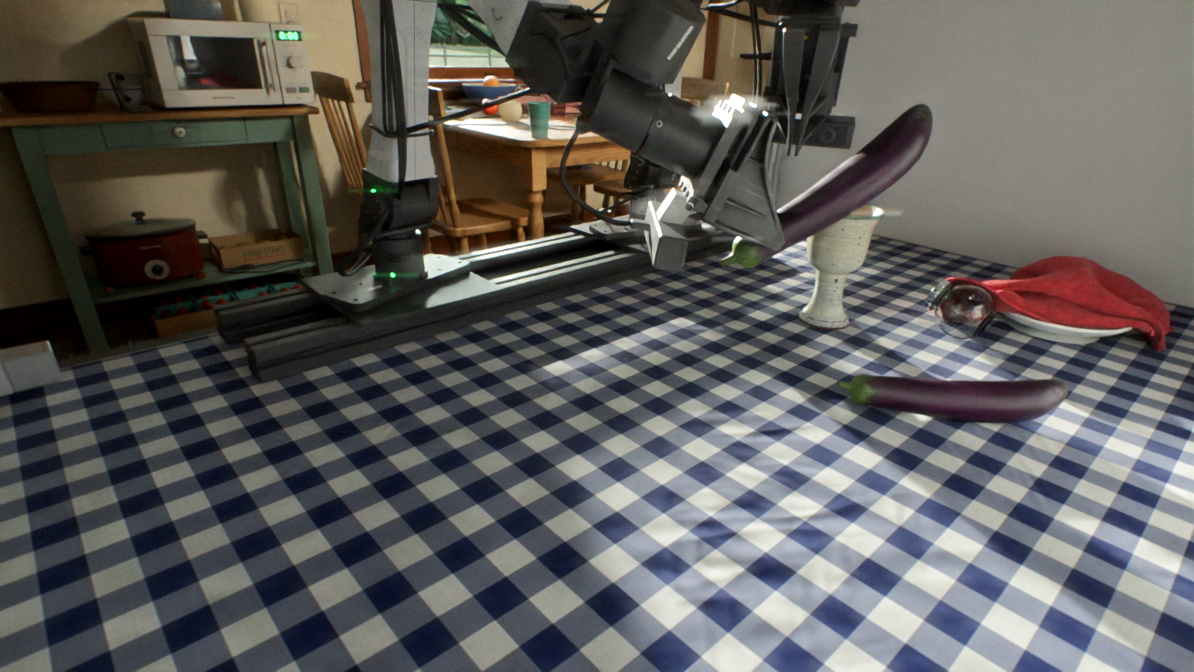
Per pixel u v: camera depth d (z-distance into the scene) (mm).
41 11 2137
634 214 1112
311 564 460
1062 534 513
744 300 968
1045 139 1080
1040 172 1097
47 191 2006
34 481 534
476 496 534
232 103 2229
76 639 397
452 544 482
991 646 414
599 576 458
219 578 445
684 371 750
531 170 2200
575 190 3198
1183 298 1004
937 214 1239
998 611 440
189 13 2128
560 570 462
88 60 2254
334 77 2333
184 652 391
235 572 451
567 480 557
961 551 492
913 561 481
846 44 658
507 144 2306
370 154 753
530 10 535
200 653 391
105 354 751
